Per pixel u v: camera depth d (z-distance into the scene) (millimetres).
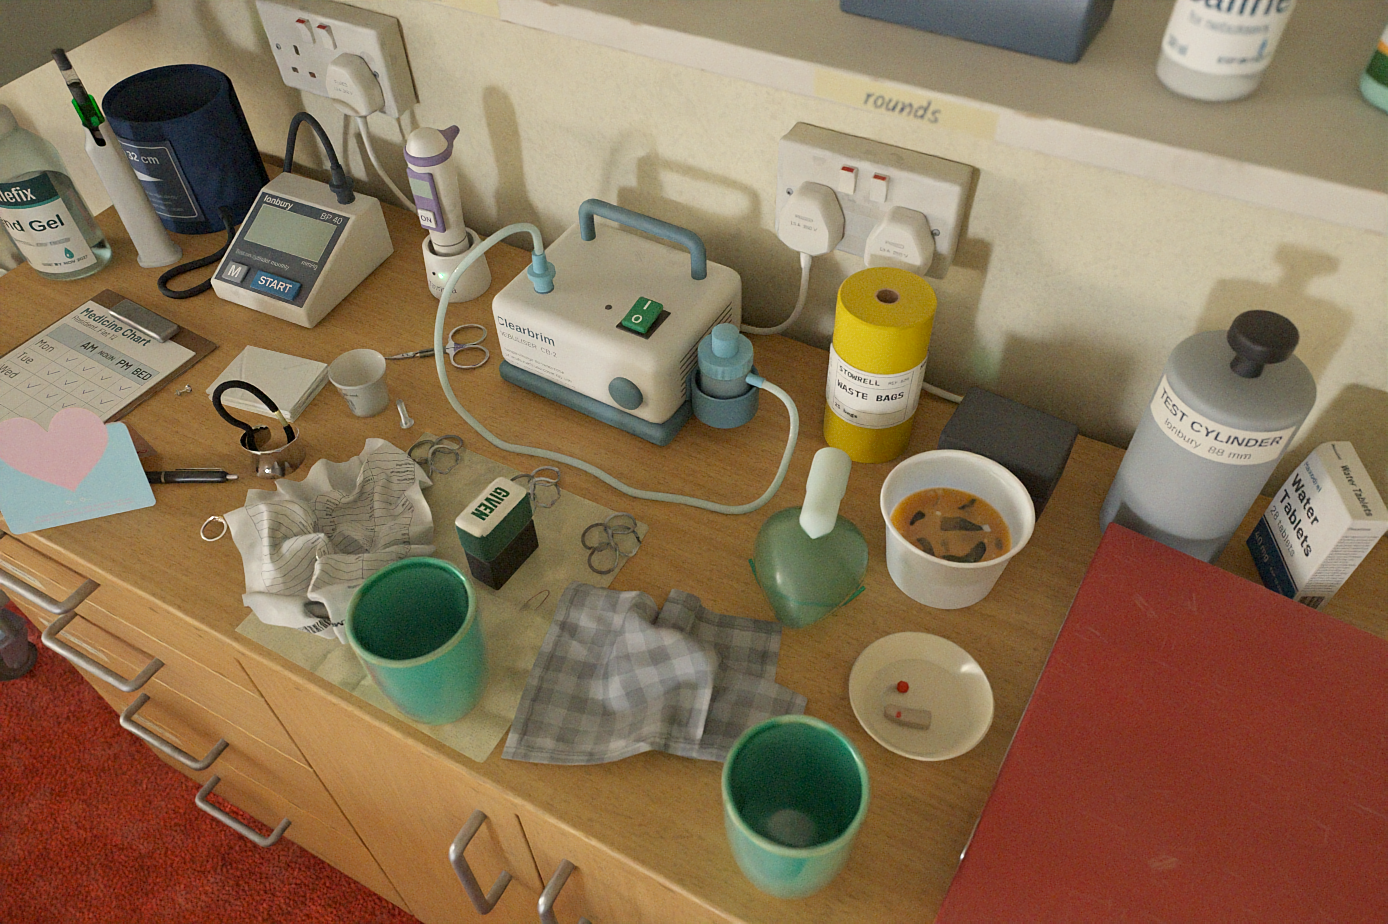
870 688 691
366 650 609
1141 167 453
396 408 885
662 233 821
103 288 1004
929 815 638
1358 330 696
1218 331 677
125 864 1497
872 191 765
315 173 1152
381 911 1442
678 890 613
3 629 1618
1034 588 746
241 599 758
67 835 1528
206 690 967
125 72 1198
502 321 836
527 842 781
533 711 689
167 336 941
